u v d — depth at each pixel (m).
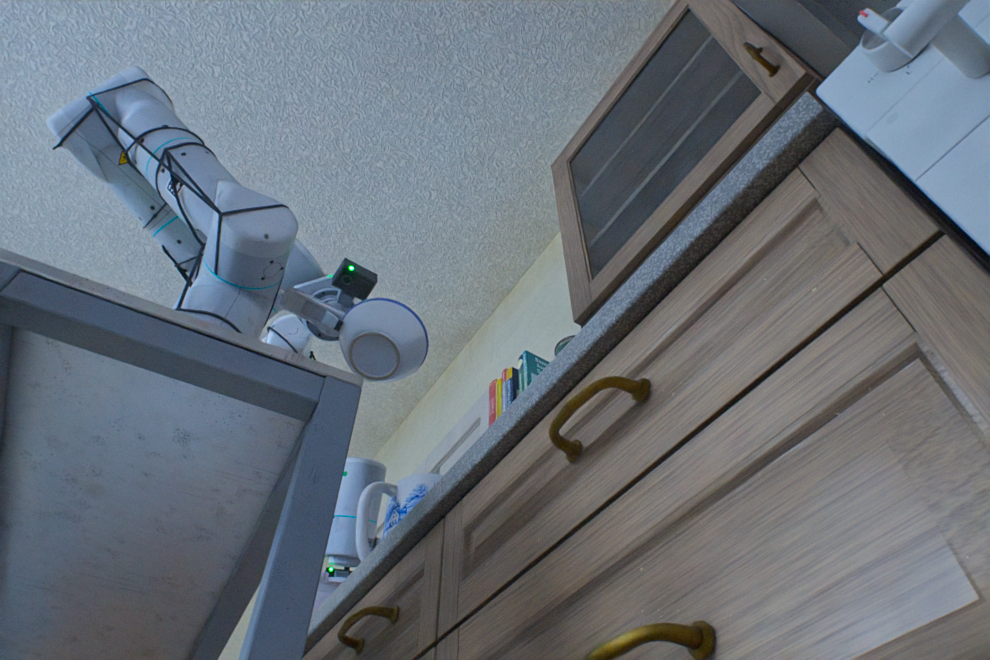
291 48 2.103
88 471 0.766
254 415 0.709
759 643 0.380
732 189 0.566
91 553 0.869
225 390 0.636
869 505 0.360
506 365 2.390
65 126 1.093
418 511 0.855
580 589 0.541
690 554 0.458
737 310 0.523
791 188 0.530
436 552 0.800
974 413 0.334
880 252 0.427
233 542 0.854
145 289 2.681
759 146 0.559
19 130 2.268
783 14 1.214
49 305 0.580
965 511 0.320
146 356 0.609
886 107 0.441
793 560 0.385
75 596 0.935
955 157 0.372
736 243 0.561
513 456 0.739
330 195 2.422
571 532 0.587
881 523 0.350
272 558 0.522
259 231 0.956
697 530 0.466
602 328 0.653
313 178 2.380
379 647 0.837
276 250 0.980
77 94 2.192
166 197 1.039
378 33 2.075
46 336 0.594
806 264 0.486
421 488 1.165
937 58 0.422
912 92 0.422
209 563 0.884
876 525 0.352
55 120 1.094
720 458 0.468
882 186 0.449
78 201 2.435
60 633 1.000
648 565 0.492
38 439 0.732
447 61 2.128
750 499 0.437
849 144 0.495
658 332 0.602
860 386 0.400
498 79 2.164
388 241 2.544
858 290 0.429
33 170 2.359
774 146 0.541
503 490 0.727
